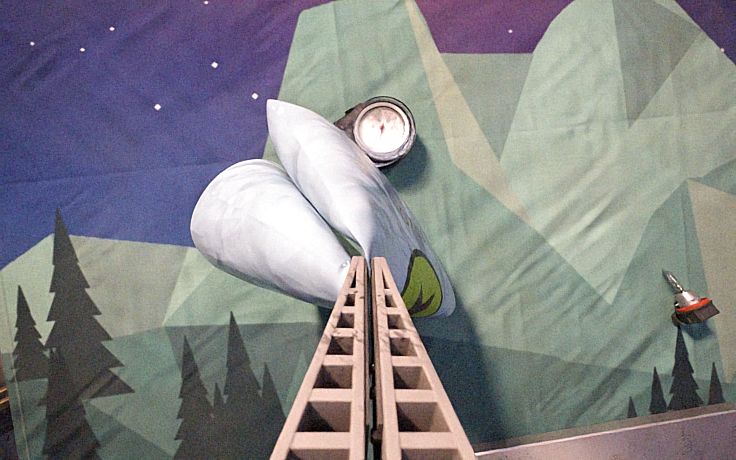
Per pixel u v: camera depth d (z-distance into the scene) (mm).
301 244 141
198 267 327
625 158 355
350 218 127
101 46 314
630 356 363
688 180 361
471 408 352
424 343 346
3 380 672
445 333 347
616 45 350
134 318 324
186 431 331
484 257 347
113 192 319
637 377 364
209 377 331
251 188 180
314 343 338
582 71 348
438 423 65
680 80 356
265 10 324
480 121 342
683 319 350
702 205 363
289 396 337
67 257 318
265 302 333
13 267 315
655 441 350
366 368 72
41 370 320
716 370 370
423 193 340
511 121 345
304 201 172
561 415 359
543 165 349
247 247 166
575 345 358
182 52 319
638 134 355
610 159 354
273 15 324
